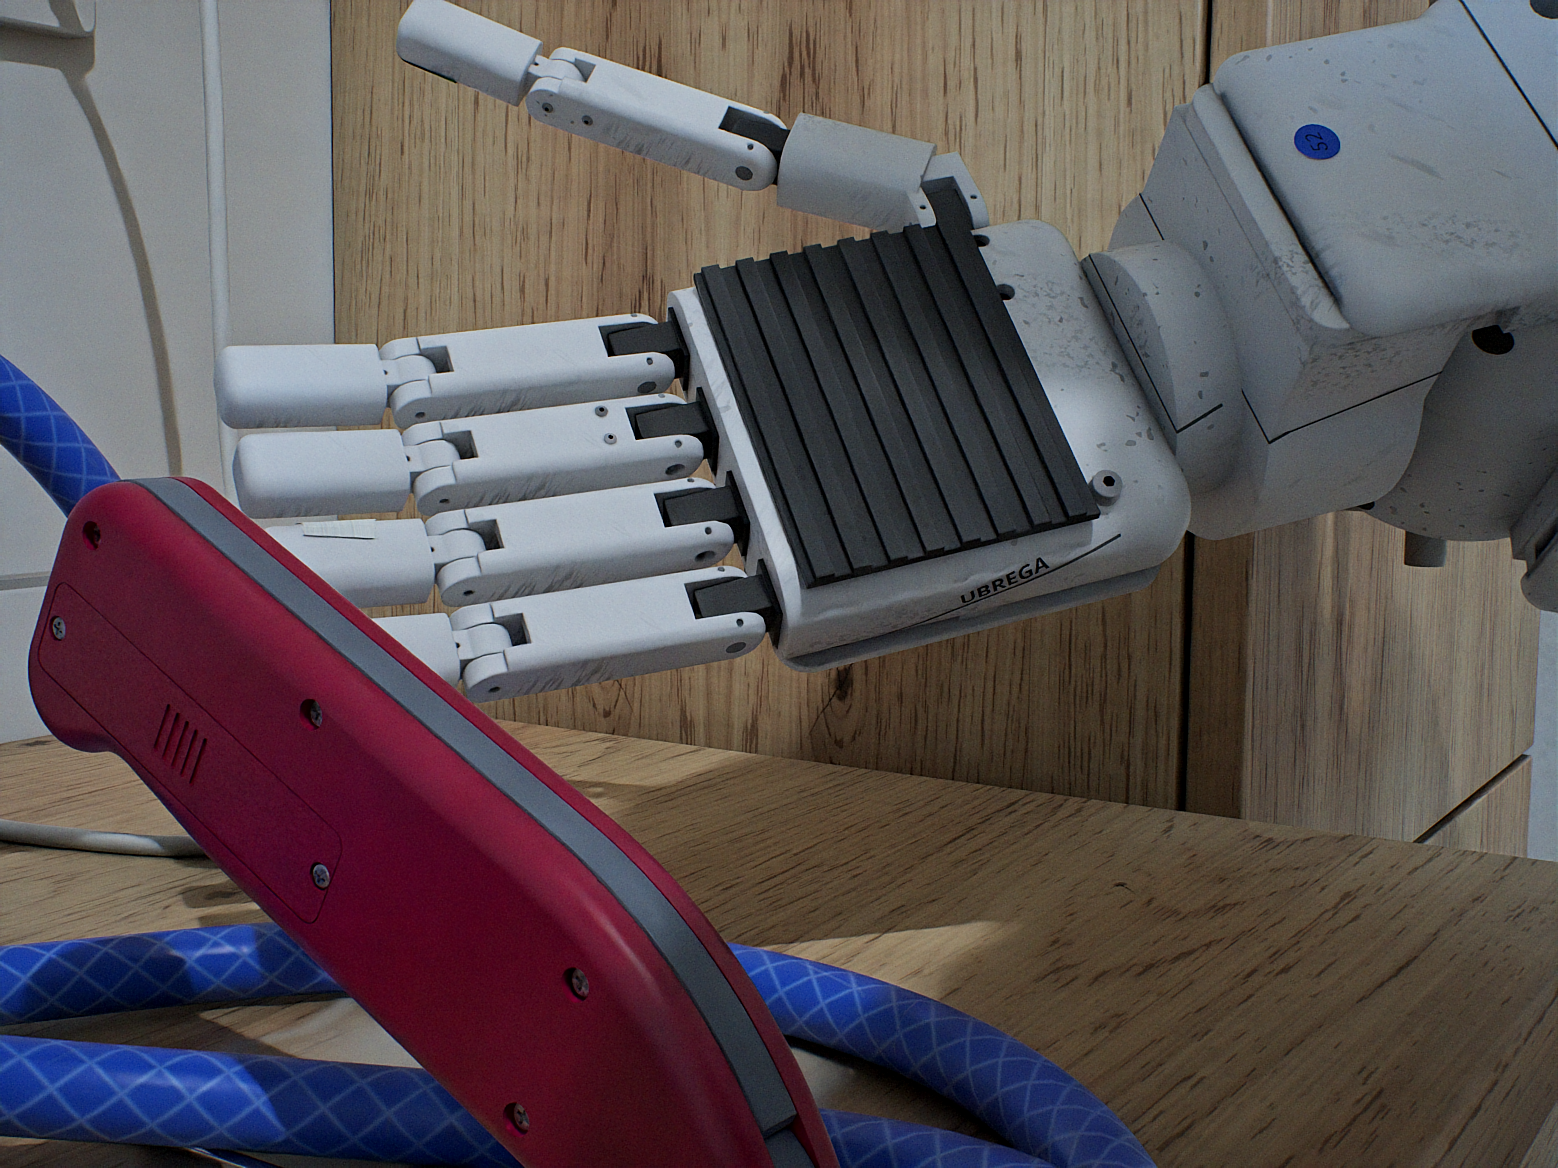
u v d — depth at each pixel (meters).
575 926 0.233
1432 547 0.564
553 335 0.372
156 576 0.272
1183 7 0.548
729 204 0.633
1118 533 0.359
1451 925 0.428
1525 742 0.923
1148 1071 0.336
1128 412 0.368
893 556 0.344
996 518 0.349
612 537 0.350
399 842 0.248
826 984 0.339
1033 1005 0.370
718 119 0.410
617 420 0.364
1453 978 0.390
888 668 0.616
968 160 0.587
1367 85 0.357
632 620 0.341
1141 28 0.555
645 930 0.234
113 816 0.517
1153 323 0.365
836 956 0.400
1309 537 0.599
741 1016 0.233
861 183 0.403
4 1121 0.274
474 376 0.362
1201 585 0.561
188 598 0.269
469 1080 0.244
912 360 0.368
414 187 0.705
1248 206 0.349
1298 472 0.368
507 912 0.238
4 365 0.388
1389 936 0.419
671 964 0.232
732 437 0.358
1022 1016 0.364
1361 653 0.660
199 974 0.357
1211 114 0.359
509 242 0.683
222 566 0.270
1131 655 0.572
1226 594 0.557
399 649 0.267
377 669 0.260
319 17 0.718
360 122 0.716
